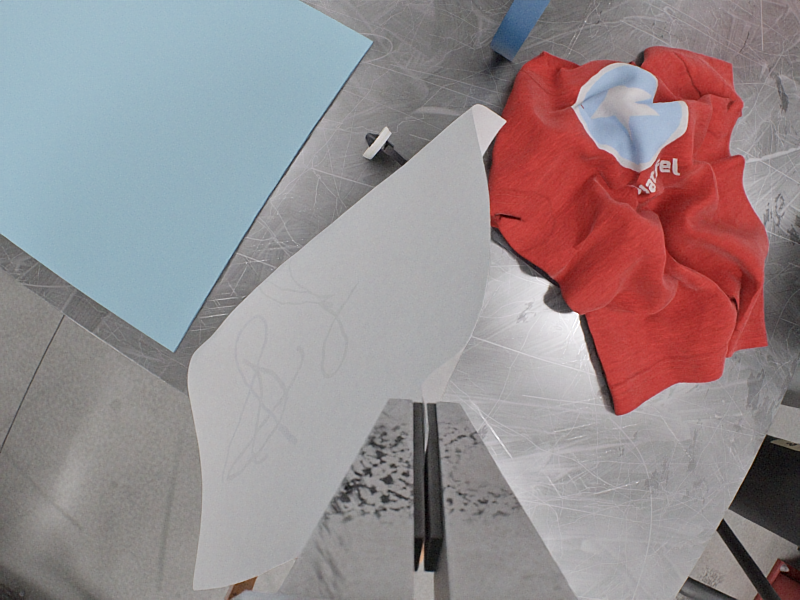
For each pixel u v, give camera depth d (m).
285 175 0.304
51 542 1.102
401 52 0.313
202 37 0.296
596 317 0.319
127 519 1.129
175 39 0.294
